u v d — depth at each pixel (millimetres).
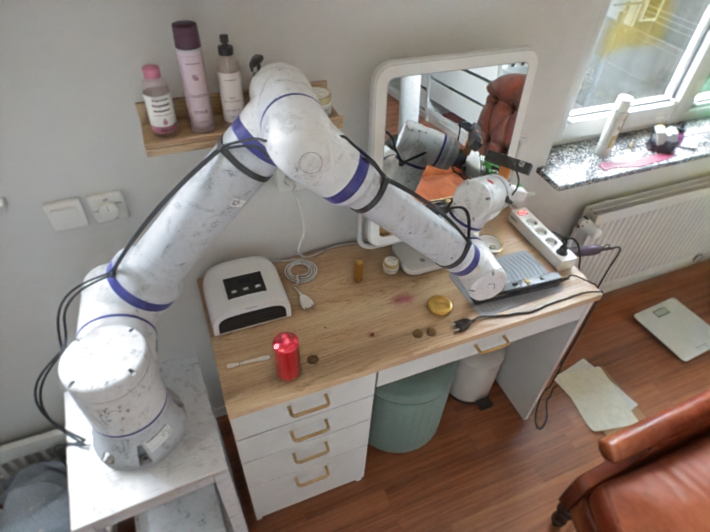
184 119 1088
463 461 1842
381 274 1463
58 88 968
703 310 2478
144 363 936
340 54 1146
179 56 941
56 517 1365
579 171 1675
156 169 1158
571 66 1445
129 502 1011
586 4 1320
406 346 1275
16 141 1002
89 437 1106
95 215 1158
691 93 1874
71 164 1075
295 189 1300
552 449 1896
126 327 984
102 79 988
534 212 1852
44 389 1483
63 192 1109
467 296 1414
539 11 1278
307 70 1141
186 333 1560
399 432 1696
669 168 2012
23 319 1290
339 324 1316
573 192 1864
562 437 1934
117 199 1153
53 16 889
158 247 986
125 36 954
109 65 976
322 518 1671
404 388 1556
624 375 2164
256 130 879
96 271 1105
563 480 1810
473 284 1131
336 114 1143
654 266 2334
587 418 1998
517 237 1623
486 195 1150
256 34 1045
